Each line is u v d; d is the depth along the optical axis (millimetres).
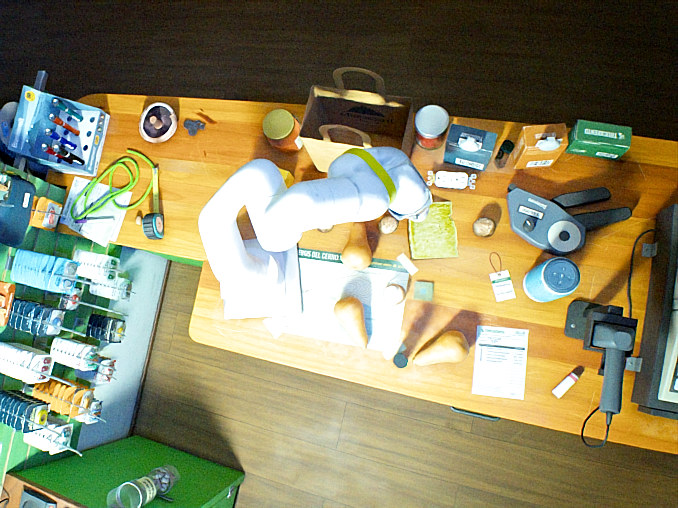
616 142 1009
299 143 1351
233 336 1381
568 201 1088
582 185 1103
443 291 1193
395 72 2198
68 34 2979
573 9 1932
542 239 1094
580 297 1071
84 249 1827
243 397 2235
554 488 1709
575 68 1902
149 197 1553
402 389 1194
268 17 2485
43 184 1586
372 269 1267
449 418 1900
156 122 1528
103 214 1605
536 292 1031
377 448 1986
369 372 1231
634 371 1001
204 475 2043
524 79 1978
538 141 1025
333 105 1220
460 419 1884
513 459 1784
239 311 1375
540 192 1139
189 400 2330
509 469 1784
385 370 1217
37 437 1609
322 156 1230
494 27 2055
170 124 1533
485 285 1158
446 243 1199
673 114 1726
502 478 1788
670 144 1033
